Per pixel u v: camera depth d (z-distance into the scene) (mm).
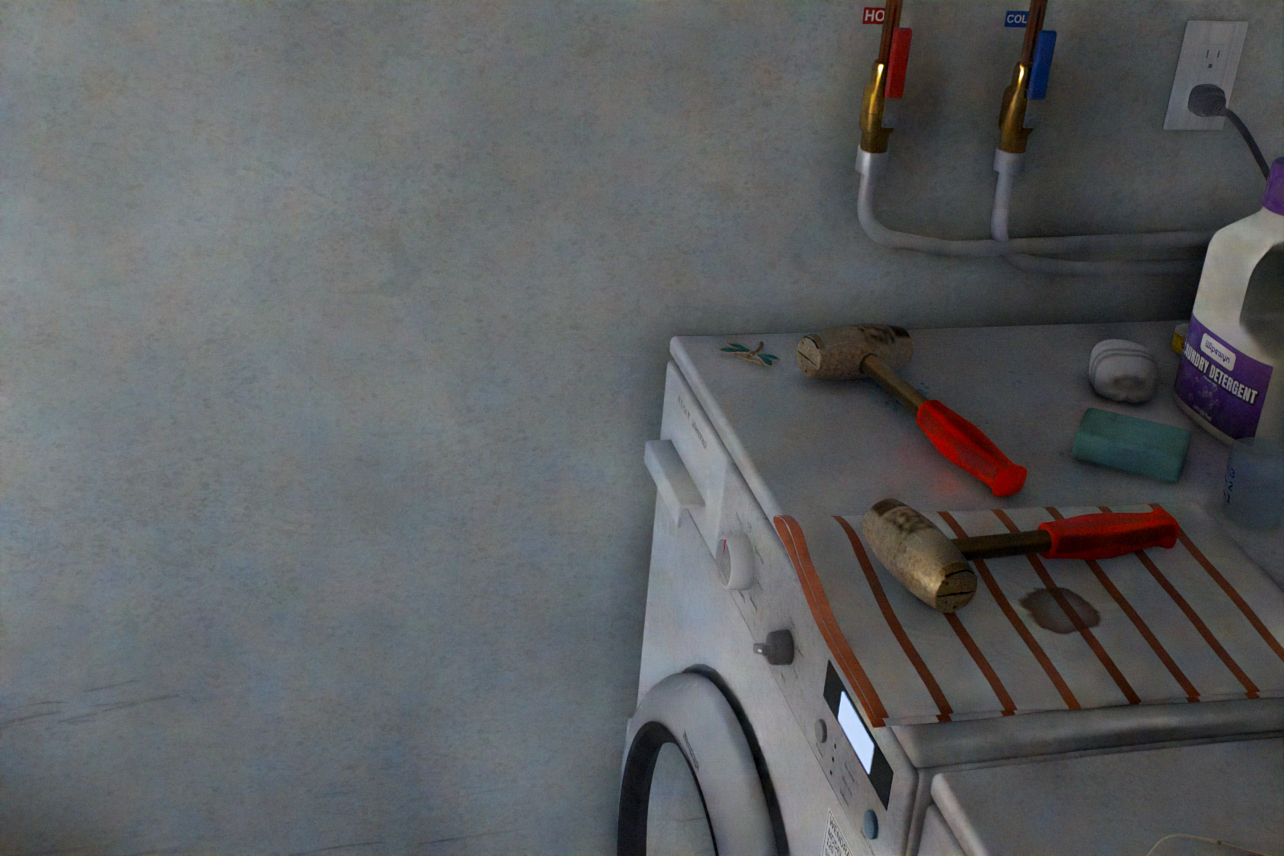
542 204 1812
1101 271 1998
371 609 1975
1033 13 1837
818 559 1528
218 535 1878
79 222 1688
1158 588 1557
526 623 2045
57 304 1717
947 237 1973
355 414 1859
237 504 1868
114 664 1913
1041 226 2003
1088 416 1762
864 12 1820
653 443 1884
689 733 1732
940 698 1379
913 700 1373
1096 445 1729
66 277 1708
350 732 2042
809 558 1527
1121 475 1733
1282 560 1629
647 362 1933
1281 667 1473
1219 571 1592
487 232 1809
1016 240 1957
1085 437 1730
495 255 1823
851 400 1804
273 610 1939
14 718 1908
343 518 1912
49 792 1962
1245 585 1576
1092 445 1730
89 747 1951
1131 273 2007
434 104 1732
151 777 1992
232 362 1794
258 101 1683
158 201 1699
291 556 1915
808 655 1533
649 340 1921
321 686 2002
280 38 1663
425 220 1784
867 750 1414
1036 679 1416
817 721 1508
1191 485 1732
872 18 1825
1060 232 2014
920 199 1940
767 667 1650
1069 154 1970
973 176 1947
